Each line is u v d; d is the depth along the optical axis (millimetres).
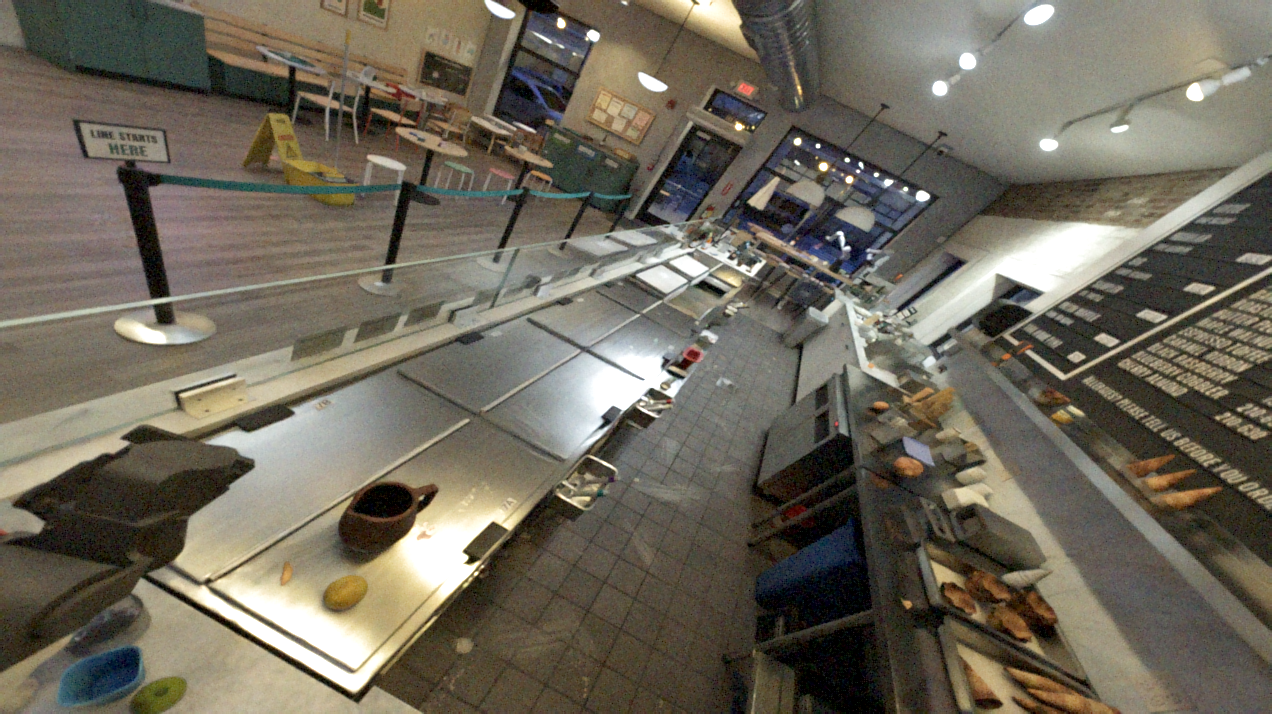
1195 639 1245
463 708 1336
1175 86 2302
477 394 1356
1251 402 1587
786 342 5617
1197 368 1843
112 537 285
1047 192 4950
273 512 846
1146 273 2502
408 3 5945
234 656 651
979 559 1736
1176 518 1417
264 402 1018
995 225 5478
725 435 3249
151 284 1819
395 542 845
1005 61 2926
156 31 3953
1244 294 1929
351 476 970
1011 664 1297
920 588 1437
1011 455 2286
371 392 1190
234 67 4661
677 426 3087
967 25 2724
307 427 1025
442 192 2790
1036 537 1845
